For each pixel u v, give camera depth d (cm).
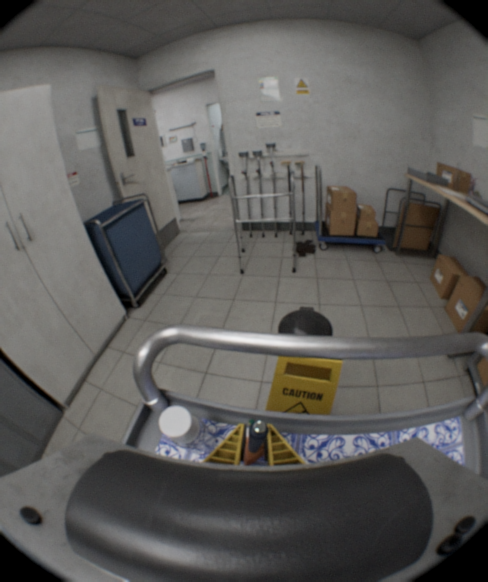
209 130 366.1
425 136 137.9
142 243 169.4
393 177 183.2
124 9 45.4
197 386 110.7
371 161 181.9
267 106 175.7
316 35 105.4
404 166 170.5
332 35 99.7
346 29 87.9
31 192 71.0
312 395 58.6
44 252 86.3
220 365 121.1
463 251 122.0
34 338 78.6
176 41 131.2
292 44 120.6
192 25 103.7
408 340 15.8
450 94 69.7
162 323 155.7
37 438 63.4
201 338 20.7
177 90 316.6
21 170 60.6
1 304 59.4
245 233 268.0
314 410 60.8
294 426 19.2
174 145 398.9
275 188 232.5
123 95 142.5
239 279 189.2
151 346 20.3
